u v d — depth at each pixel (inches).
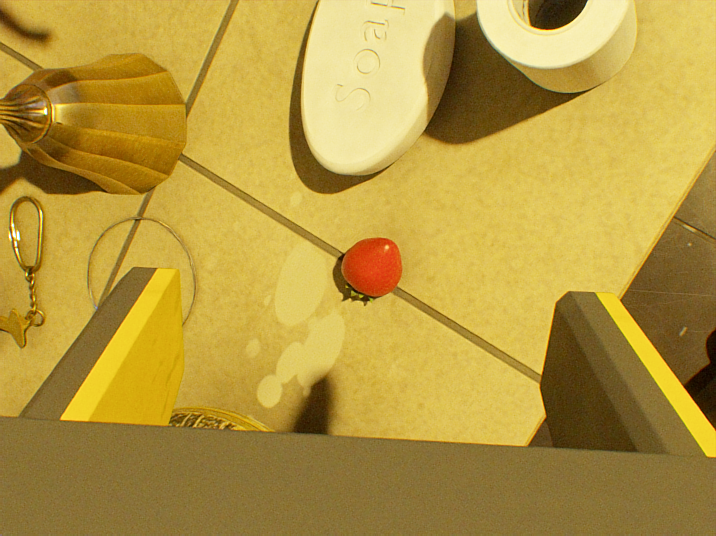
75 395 3.71
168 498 2.48
